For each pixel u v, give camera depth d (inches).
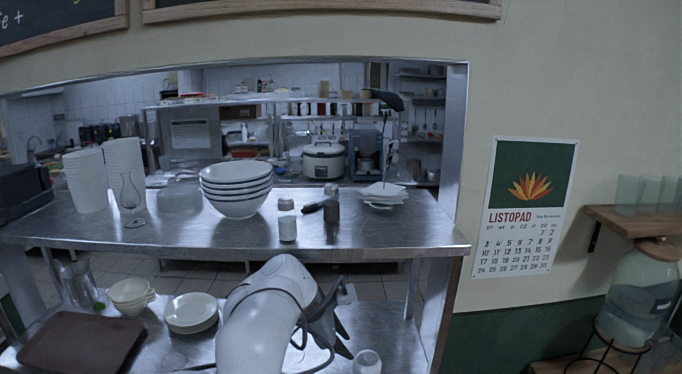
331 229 27.38
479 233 28.87
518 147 26.24
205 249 24.33
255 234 26.44
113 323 37.77
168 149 125.15
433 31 23.39
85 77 24.17
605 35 22.79
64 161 27.99
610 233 29.24
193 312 40.22
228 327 12.66
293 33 23.50
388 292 107.83
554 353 34.80
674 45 22.49
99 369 30.20
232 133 180.68
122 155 28.49
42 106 188.10
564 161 26.61
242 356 11.86
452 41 23.61
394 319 41.71
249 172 32.19
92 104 198.09
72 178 28.55
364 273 119.37
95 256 124.81
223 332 12.56
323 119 123.83
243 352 11.91
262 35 23.51
